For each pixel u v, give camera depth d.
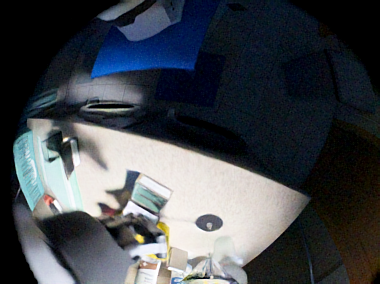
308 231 1.012
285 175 1.273
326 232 0.774
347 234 0.518
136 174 0.273
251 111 0.976
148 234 0.108
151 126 0.515
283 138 1.073
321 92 0.439
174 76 0.823
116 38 0.125
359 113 0.429
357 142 0.541
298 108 0.901
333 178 0.870
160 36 0.157
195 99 0.934
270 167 0.548
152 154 0.249
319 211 0.947
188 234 0.372
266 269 0.711
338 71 0.197
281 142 1.095
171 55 0.195
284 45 0.552
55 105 0.540
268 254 0.838
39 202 0.321
